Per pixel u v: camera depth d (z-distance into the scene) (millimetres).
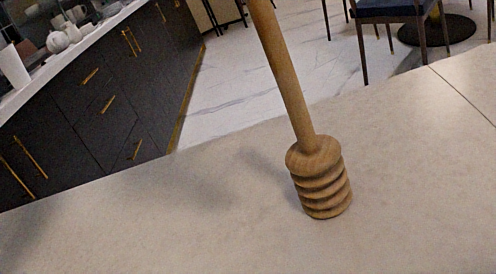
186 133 2279
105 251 151
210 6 3919
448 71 161
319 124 169
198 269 122
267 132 182
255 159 167
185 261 128
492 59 152
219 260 123
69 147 1141
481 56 159
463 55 167
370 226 109
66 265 153
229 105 2372
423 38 1444
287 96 99
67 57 1237
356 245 105
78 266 149
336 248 107
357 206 118
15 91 1022
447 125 131
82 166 1182
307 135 106
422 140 130
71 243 167
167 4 2865
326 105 181
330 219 118
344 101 177
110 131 1442
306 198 119
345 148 147
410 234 99
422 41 1453
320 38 2763
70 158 1129
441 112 139
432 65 171
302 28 3155
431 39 1994
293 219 125
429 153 123
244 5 5185
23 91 952
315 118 175
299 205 130
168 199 167
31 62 1225
